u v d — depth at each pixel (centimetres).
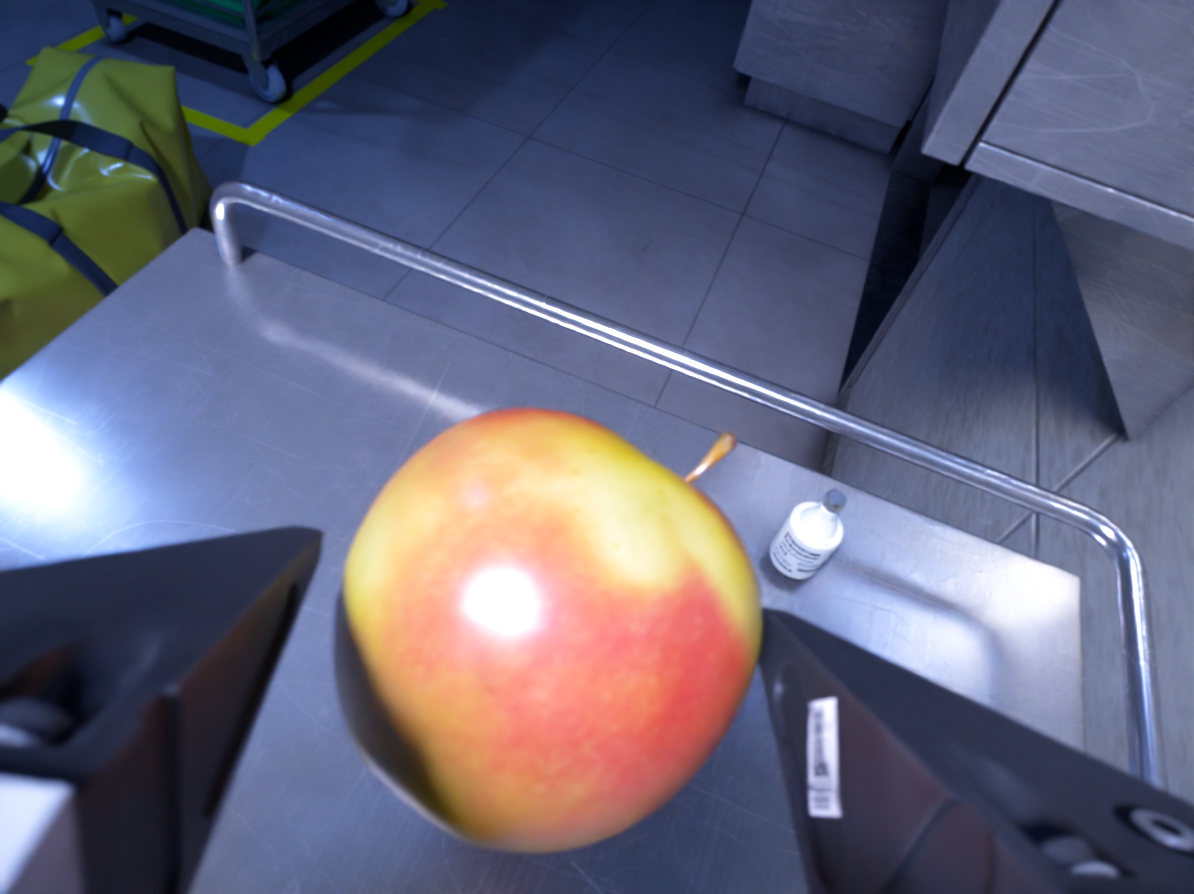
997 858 6.1
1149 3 26.8
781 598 30.8
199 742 6.6
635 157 202.9
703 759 9.8
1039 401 62.6
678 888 23.9
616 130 209.6
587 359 155.2
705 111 223.8
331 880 22.5
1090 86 29.3
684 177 200.9
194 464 30.2
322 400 33.1
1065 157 31.5
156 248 130.6
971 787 7.0
